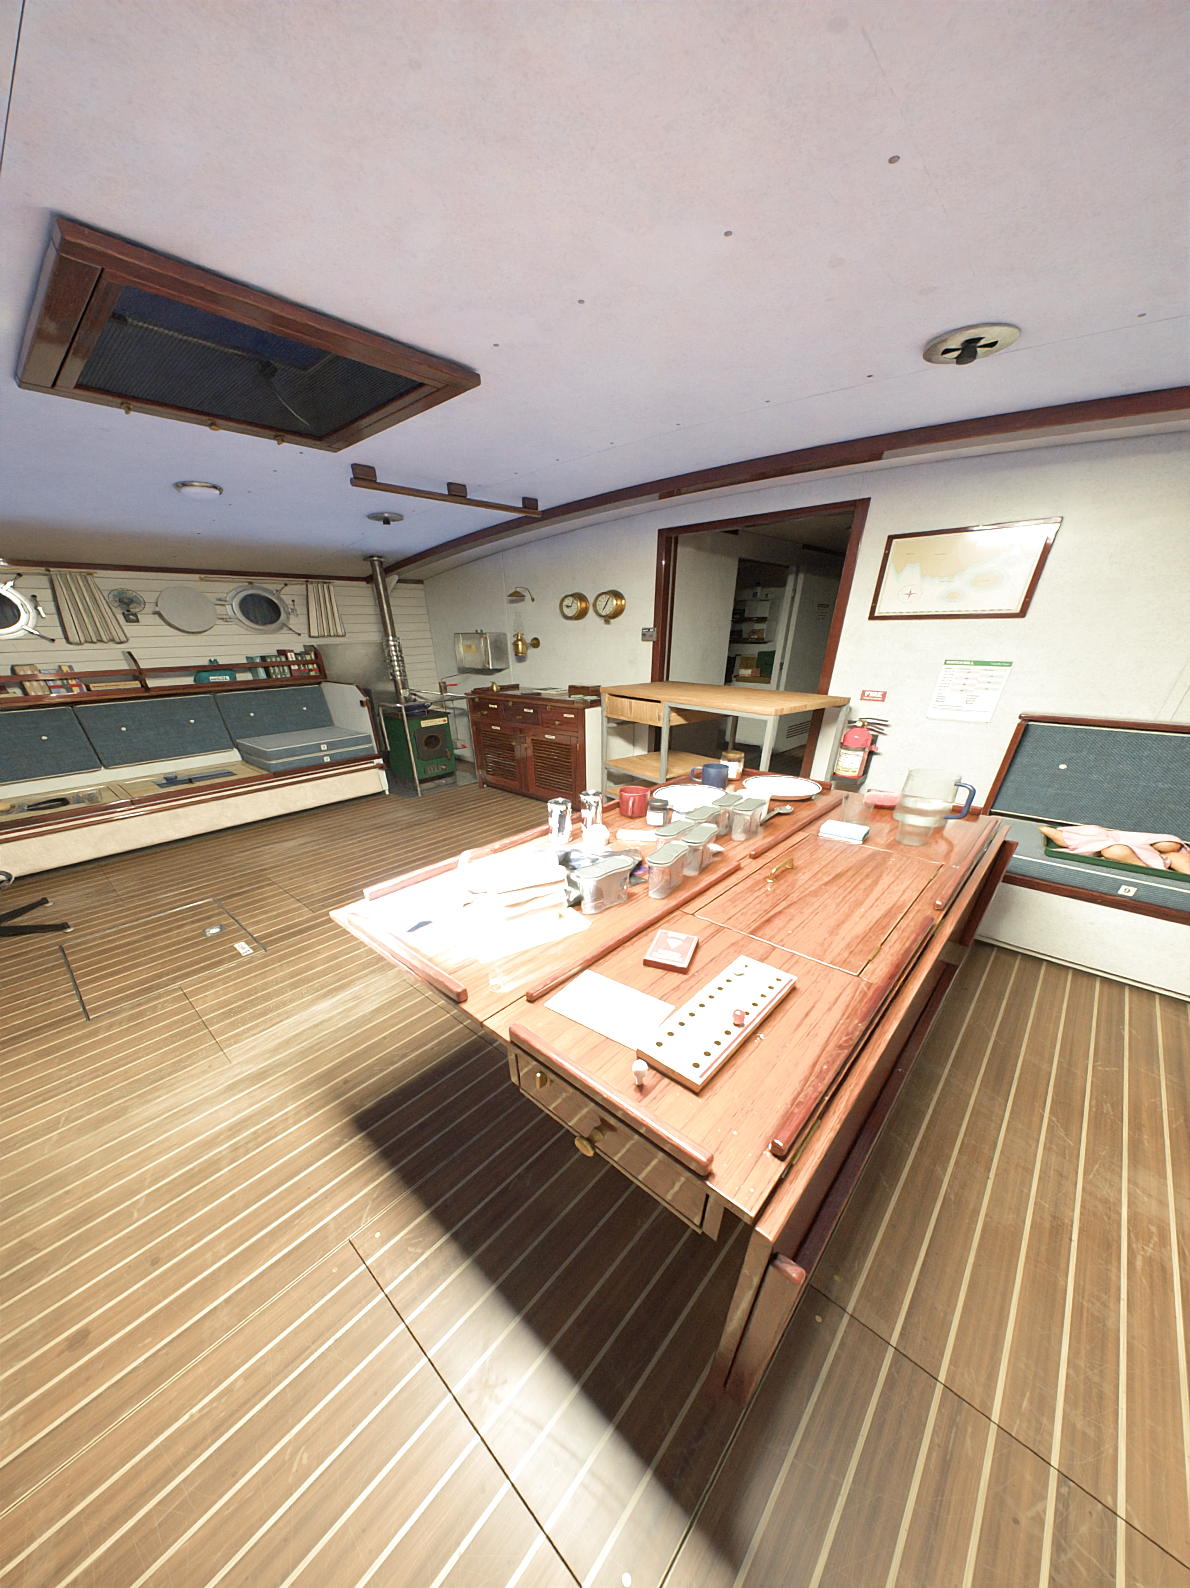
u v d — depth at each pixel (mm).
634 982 782
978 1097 1275
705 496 2367
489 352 1093
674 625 3046
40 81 540
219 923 2094
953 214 706
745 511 2333
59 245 736
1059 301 897
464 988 741
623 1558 654
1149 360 1093
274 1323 881
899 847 1230
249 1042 1484
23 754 2709
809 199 686
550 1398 790
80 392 1177
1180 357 1076
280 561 3075
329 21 484
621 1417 770
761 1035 678
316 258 807
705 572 3086
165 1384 813
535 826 3046
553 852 1168
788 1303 493
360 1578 643
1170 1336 847
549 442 1637
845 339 1038
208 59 519
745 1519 681
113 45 506
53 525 2173
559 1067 612
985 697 2032
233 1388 807
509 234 757
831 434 1592
